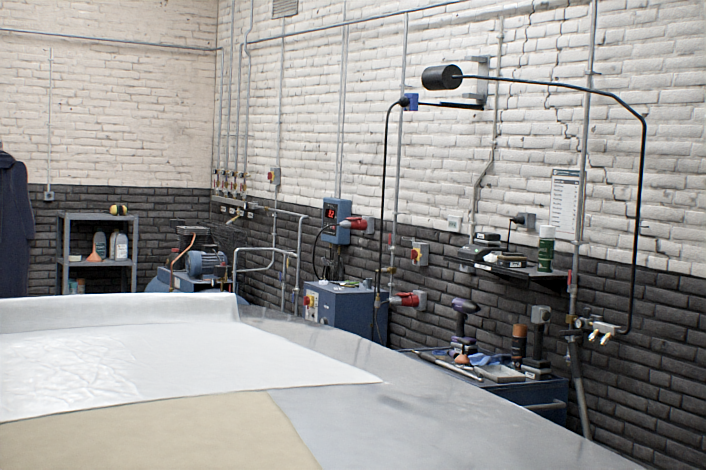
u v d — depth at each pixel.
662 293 3.659
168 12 7.883
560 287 4.185
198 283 6.842
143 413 1.333
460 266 4.776
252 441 1.257
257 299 7.261
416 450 1.295
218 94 8.053
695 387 3.516
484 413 1.539
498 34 4.589
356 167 5.860
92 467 1.137
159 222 8.023
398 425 1.394
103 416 1.313
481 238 4.421
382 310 5.423
